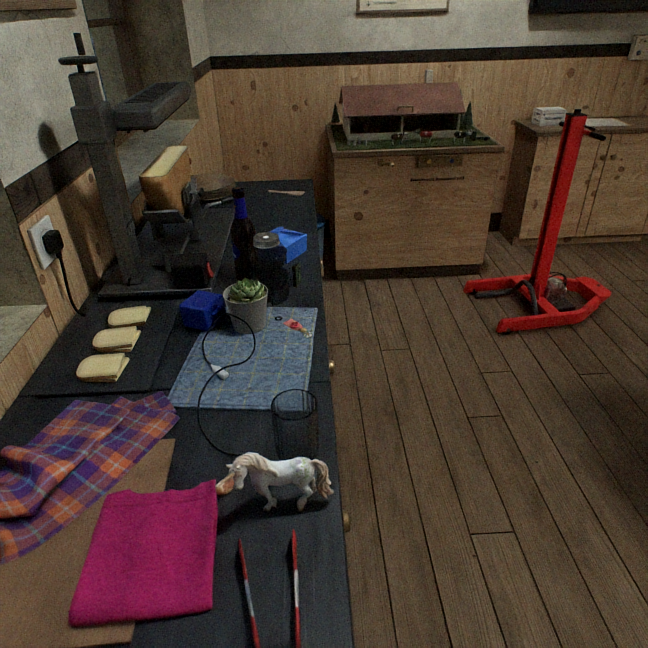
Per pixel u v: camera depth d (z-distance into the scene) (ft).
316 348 3.236
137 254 3.814
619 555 5.063
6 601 1.888
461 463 6.101
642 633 4.436
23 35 3.193
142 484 2.334
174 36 7.915
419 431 6.567
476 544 5.196
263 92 10.209
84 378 2.920
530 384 7.303
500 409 6.879
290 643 1.753
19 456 2.388
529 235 10.952
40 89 3.371
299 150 10.858
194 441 2.574
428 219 9.470
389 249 9.766
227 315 3.580
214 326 3.439
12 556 2.033
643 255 10.777
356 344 8.258
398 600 4.732
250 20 9.527
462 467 6.049
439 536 5.282
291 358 3.130
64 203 3.634
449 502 5.634
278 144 10.770
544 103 10.570
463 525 5.385
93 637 1.773
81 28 4.053
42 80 3.403
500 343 8.181
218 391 2.881
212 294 3.470
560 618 4.559
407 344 8.225
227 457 2.478
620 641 4.386
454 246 9.795
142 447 2.518
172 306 3.648
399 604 4.700
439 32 9.777
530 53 10.048
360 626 4.545
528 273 10.211
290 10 9.470
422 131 8.942
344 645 1.743
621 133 9.848
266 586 1.926
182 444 2.558
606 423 6.605
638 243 11.297
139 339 3.309
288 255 4.266
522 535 5.268
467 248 9.830
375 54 9.932
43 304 3.338
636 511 5.476
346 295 9.635
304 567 1.987
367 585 4.861
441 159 8.797
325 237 11.970
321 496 2.269
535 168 10.163
